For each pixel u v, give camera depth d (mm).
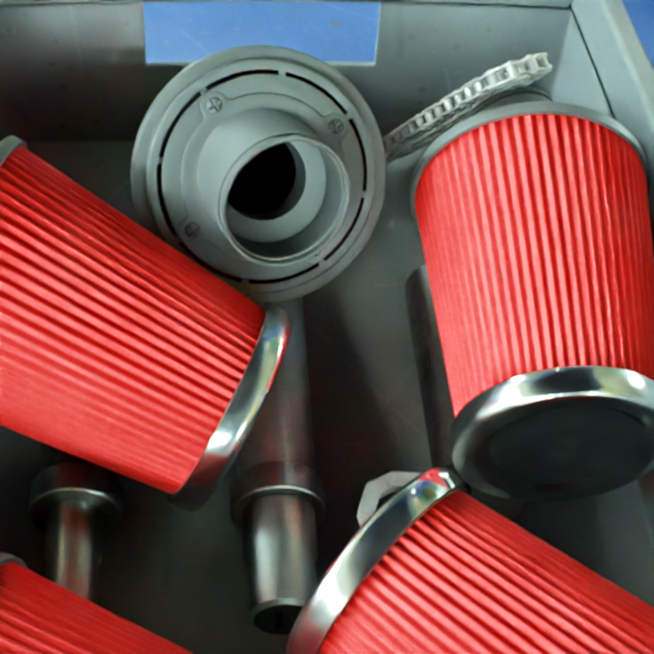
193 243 402
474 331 376
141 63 527
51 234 350
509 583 300
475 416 359
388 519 309
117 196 533
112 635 313
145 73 531
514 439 370
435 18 519
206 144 394
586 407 355
